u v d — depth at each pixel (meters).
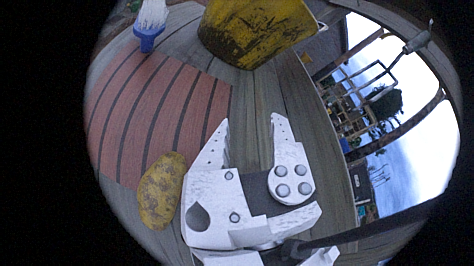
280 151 0.058
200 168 0.050
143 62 0.091
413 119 0.156
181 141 0.113
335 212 0.159
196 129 0.137
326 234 0.138
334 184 0.193
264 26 0.181
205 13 0.173
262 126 0.251
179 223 0.053
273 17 0.164
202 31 0.199
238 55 0.242
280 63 0.493
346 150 2.467
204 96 0.172
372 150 0.243
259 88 0.320
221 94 0.203
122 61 0.053
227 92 0.217
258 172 0.053
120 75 0.051
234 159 0.163
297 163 0.052
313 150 0.263
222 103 0.196
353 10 0.247
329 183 0.202
